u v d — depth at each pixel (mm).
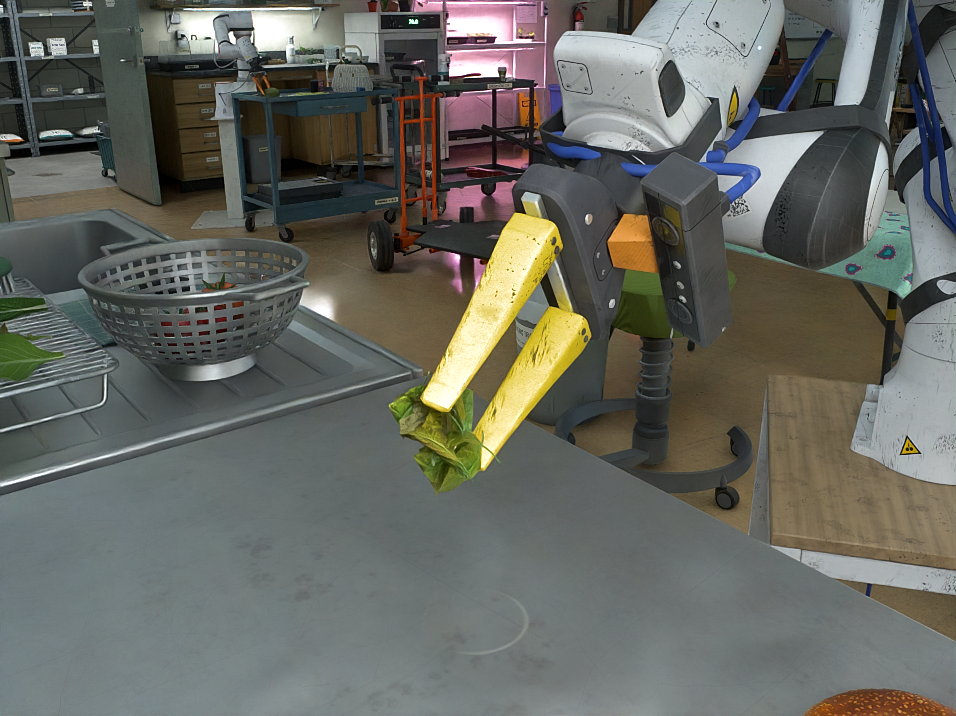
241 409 872
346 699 494
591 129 524
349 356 1013
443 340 3690
